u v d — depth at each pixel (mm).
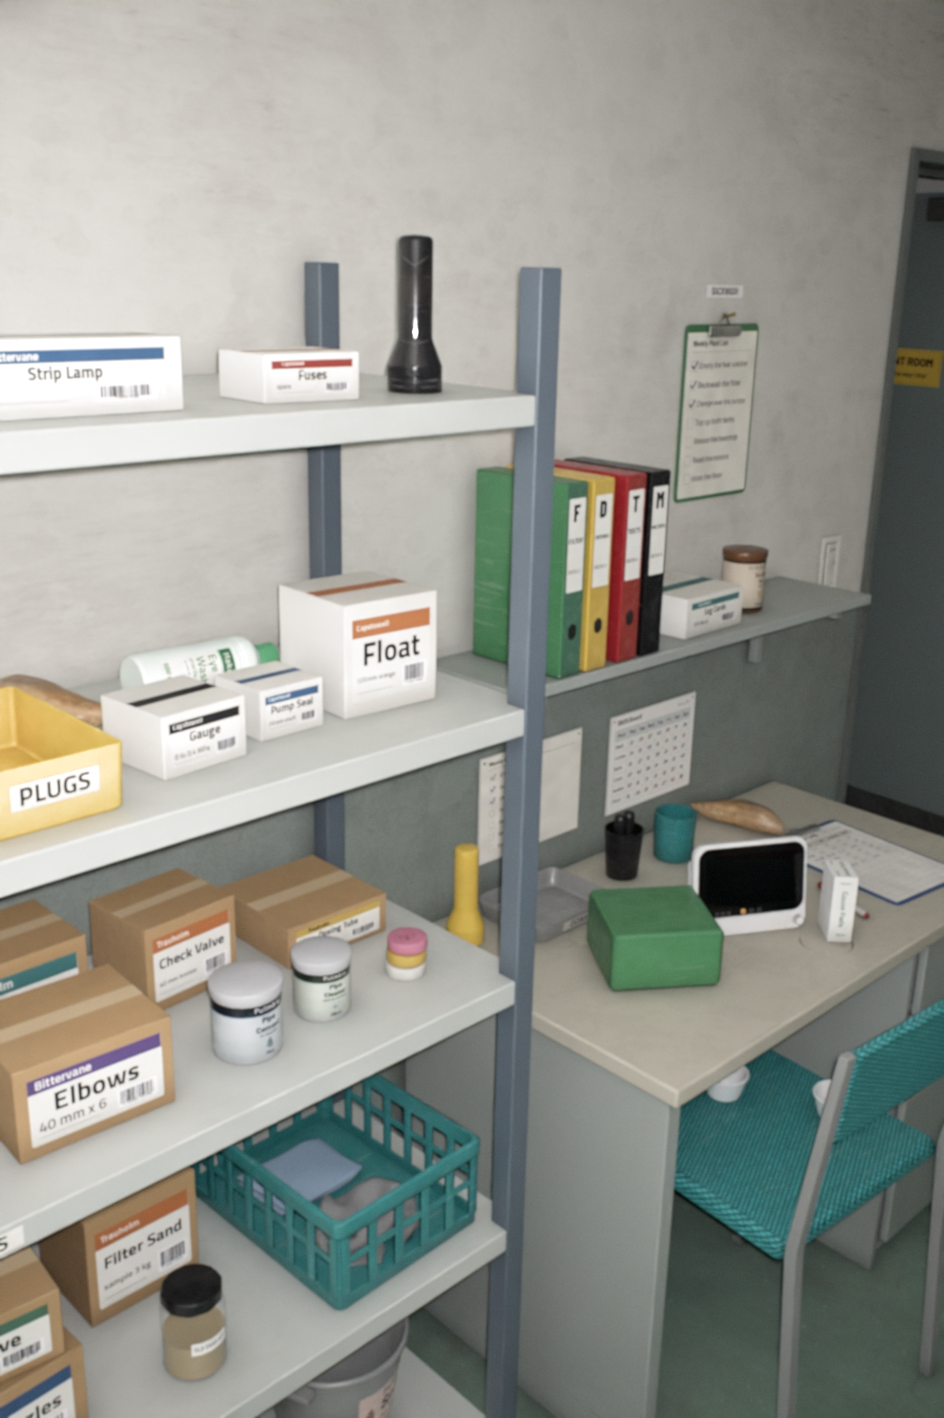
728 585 2377
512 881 1735
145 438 1204
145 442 1205
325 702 1626
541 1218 2124
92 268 1597
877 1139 2200
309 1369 1673
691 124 2271
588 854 2567
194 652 1636
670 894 2188
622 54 2119
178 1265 1785
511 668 1655
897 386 3882
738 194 2402
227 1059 1575
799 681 2954
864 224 2701
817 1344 2368
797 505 2779
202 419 1241
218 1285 1629
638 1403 2044
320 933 1812
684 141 2269
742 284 2473
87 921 1815
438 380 1529
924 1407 2241
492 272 2039
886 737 4138
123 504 1701
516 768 1686
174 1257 1776
